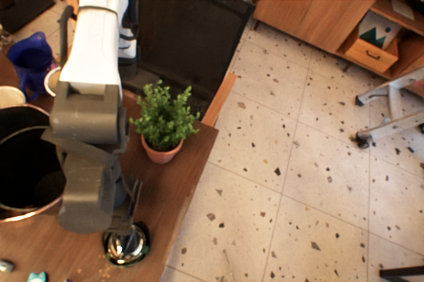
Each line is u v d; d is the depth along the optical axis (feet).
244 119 5.874
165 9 3.570
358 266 4.822
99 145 1.078
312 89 6.944
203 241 4.376
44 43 2.133
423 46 6.416
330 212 5.243
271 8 6.739
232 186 5.000
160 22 3.701
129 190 1.334
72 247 1.799
